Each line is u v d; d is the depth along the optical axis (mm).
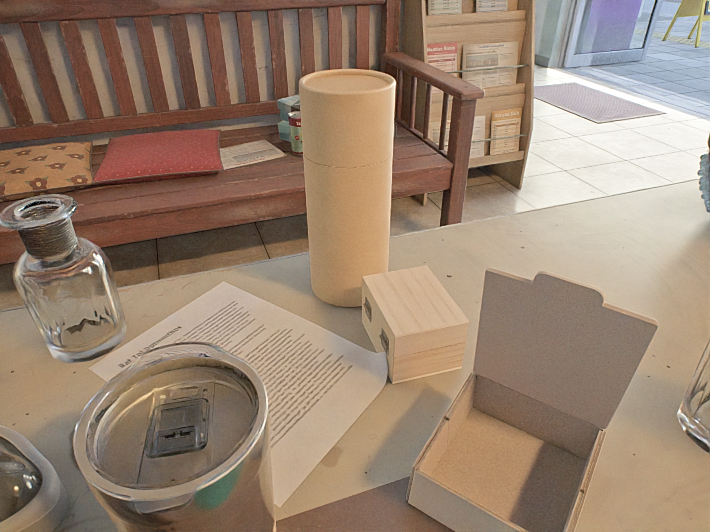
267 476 249
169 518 206
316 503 315
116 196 1530
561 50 4460
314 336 443
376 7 2061
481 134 2255
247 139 1941
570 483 323
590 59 4513
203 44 1918
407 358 386
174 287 506
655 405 378
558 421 335
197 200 1505
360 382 398
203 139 1766
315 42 2052
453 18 2050
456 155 1715
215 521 220
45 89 1765
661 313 468
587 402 313
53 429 363
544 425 343
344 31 2068
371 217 430
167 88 1955
